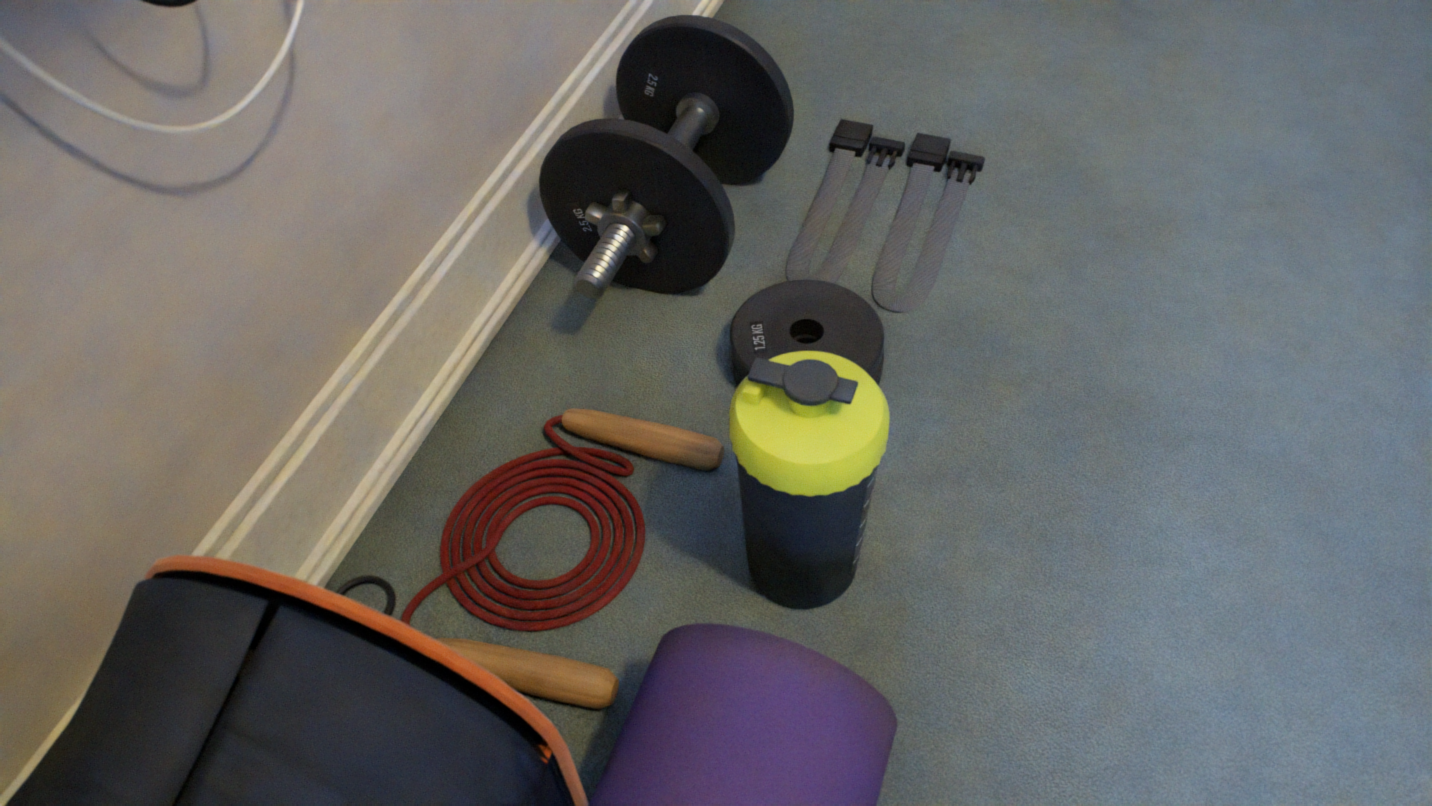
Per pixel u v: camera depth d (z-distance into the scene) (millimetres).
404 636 449
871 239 925
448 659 451
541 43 875
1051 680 653
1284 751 618
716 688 537
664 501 752
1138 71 1078
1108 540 717
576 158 811
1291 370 809
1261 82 1057
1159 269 887
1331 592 685
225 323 603
